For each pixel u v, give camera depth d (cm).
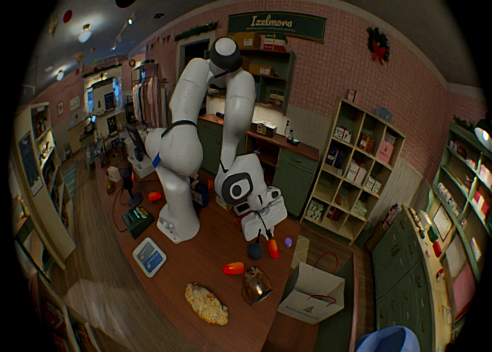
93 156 199.4
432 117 63.1
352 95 113.9
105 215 132.4
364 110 105.5
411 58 58.3
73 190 126.7
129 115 439.8
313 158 151.2
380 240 141.8
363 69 110.1
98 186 165.7
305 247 164.8
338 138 134.8
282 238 63.1
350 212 152.8
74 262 55.2
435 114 57.0
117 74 322.4
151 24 169.9
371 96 117.3
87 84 203.2
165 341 64.3
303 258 152.3
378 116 107.8
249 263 51.7
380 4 41.0
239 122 43.9
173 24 195.7
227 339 29.6
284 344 47.2
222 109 227.9
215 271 46.9
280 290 44.4
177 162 35.5
